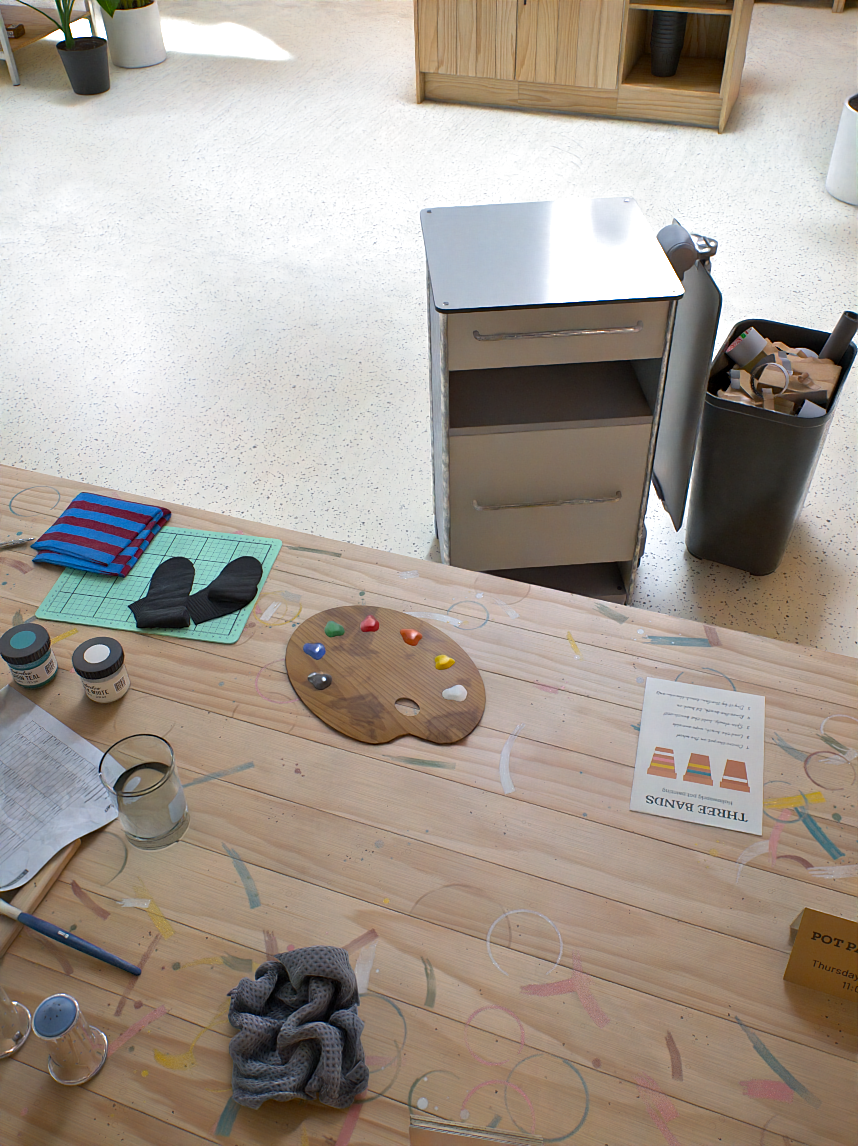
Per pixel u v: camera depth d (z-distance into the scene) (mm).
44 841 1180
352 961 1074
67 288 3830
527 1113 961
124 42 5632
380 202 4322
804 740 1268
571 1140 943
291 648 1400
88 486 1684
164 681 1367
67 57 5279
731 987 1043
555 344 1937
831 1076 978
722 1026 1015
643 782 1227
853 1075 978
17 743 1296
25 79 5641
